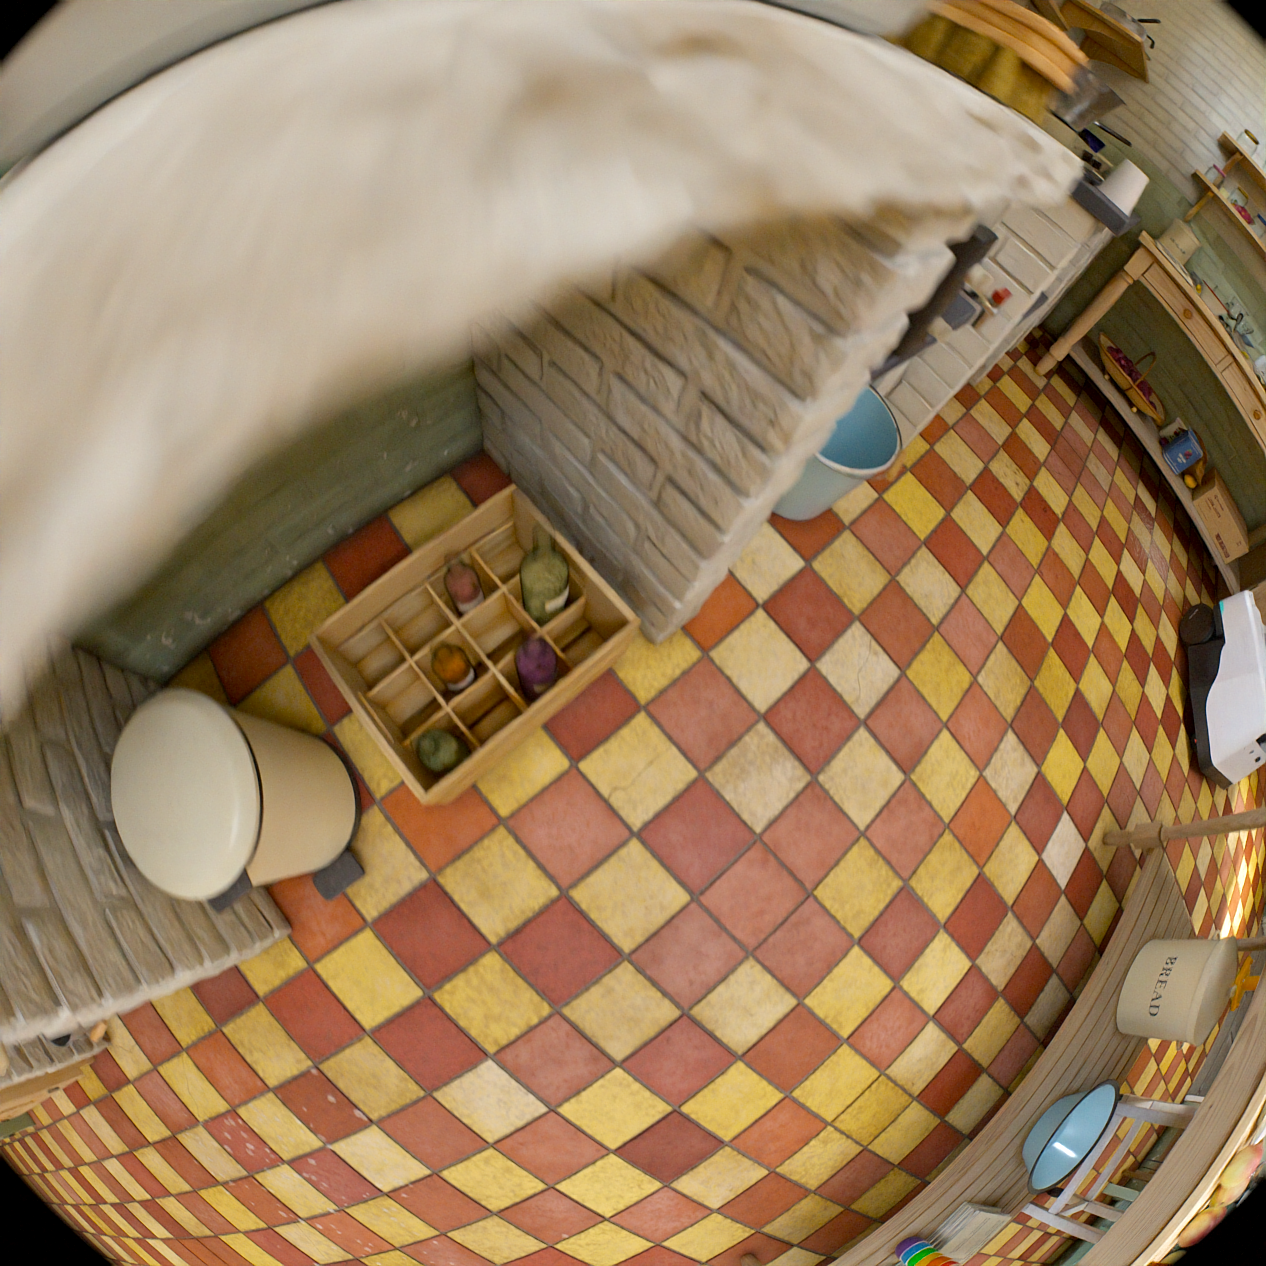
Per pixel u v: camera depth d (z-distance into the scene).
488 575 0.852
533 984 0.717
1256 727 0.844
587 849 0.813
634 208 0.060
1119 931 0.708
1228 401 1.168
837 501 1.036
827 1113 0.668
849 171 0.077
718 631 0.986
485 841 0.790
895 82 0.056
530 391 0.708
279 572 0.840
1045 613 1.166
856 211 0.092
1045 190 0.158
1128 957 0.685
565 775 0.851
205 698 0.461
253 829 0.428
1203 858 0.999
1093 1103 0.487
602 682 0.917
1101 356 1.426
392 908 0.721
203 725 0.437
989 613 1.124
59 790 0.324
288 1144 0.462
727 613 1.002
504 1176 0.542
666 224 0.065
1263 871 1.039
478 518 0.795
